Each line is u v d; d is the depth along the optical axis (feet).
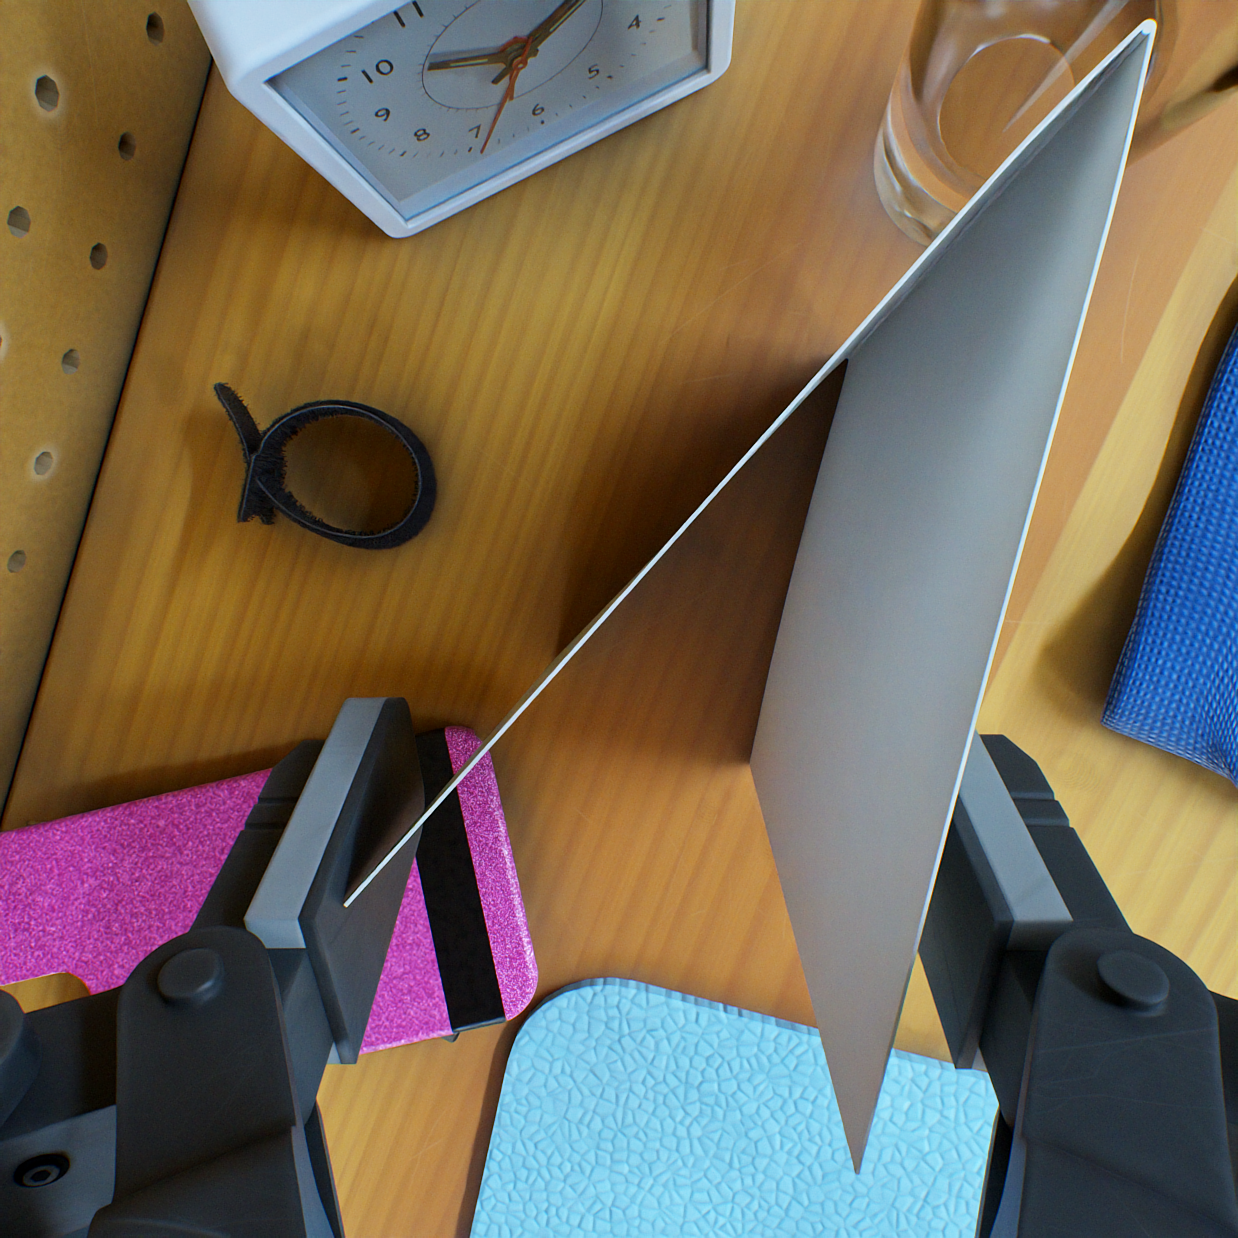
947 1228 0.798
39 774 0.846
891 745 0.354
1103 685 0.739
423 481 0.733
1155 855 0.752
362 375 0.768
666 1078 0.807
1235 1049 0.248
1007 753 0.350
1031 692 0.745
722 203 0.721
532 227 0.738
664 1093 0.809
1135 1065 0.227
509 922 0.756
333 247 0.757
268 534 0.794
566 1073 0.816
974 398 0.344
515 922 0.756
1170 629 0.687
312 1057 0.292
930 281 0.467
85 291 0.716
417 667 0.796
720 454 0.746
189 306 0.776
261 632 0.807
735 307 0.730
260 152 0.753
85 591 0.818
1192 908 0.754
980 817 0.304
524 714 0.792
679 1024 0.799
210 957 0.259
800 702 0.578
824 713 0.495
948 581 0.326
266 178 0.755
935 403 0.403
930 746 0.307
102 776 0.840
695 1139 0.811
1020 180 0.338
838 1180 0.802
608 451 0.755
